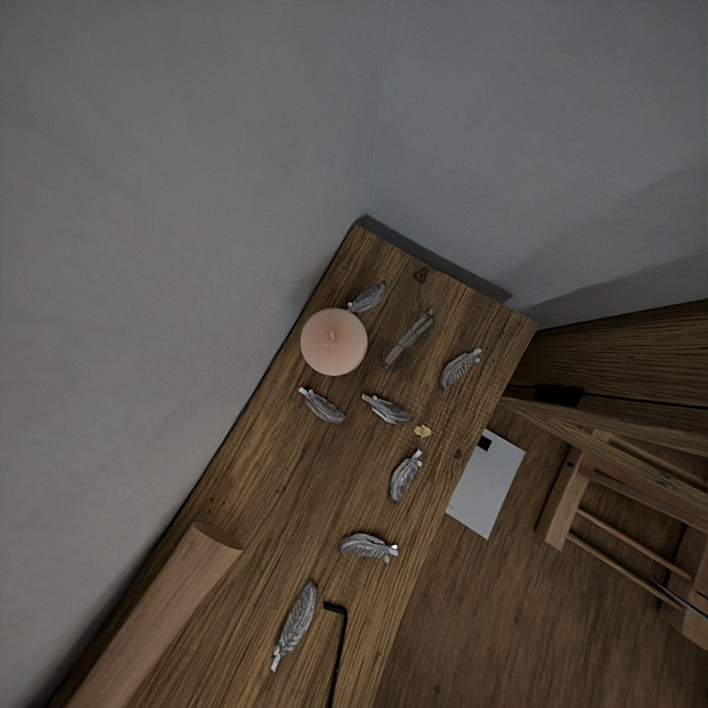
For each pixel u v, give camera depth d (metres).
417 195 0.284
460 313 0.309
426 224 0.317
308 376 0.299
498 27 0.162
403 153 0.249
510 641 0.724
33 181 0.070
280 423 0.294
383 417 0.292
